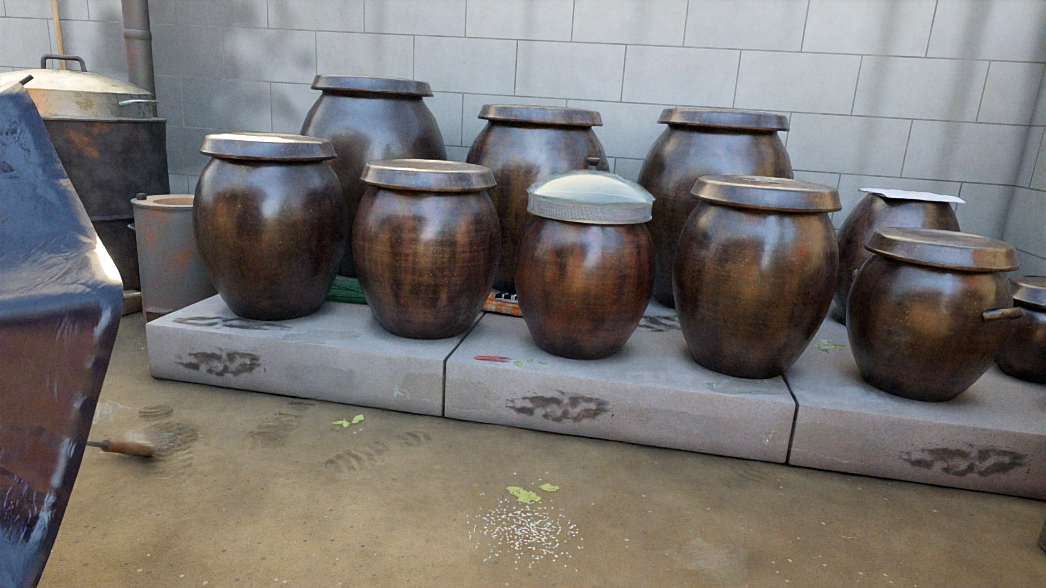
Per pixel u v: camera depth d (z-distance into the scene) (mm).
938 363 1444
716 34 2313
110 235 2201
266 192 1647
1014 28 2151
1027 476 1422
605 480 1413
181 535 1158
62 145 2063
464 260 1619
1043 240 2068
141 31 2512
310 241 1716
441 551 1151
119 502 1234
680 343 1824
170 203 2151
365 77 2076
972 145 2257
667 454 1544
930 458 1449
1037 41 2149
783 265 1444
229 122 2718
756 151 1927
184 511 1222
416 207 1578
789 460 1510
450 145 2578
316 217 1715
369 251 1622
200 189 1690
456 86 2517
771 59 2301
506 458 1473
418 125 2159
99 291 706
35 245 757
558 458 1486
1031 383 1684
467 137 2558
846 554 1219
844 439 1473
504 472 1416
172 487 1290
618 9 2349
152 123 2274
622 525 1264
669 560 1169
